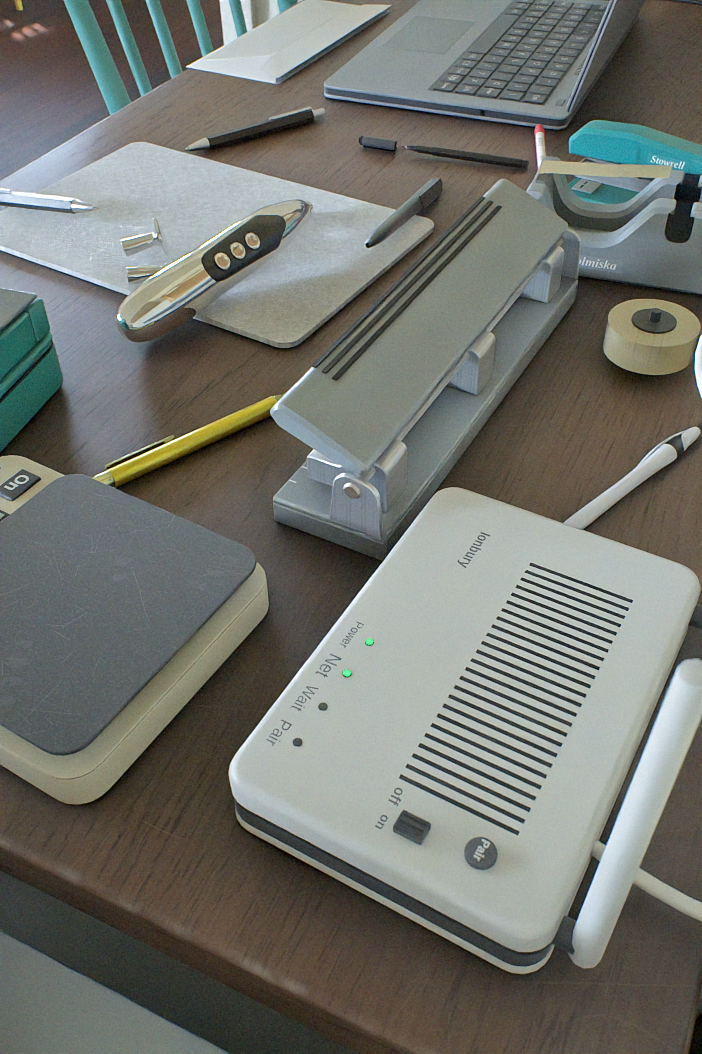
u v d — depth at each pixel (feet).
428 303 1.698
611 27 2.681
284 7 4.248
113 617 1.337
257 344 2.010
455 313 1.711
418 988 1.080
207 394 1.887
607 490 1.632
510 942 1.029
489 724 1.193
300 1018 1.126
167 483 1.699
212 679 1.390
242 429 1.806
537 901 1.033
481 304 1.752
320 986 1.083
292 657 1.416
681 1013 1.059
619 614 1.318
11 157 8.599
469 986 1.081
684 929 1.124
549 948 1.067
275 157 2.671
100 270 2.206
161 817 1.235
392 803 1.118
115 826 1.227
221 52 3.229
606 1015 1.058
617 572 1.375
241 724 1.334
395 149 2.685
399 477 1.552
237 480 1.702
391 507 1.563
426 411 1.744
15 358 1.764
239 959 1.108
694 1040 1.519
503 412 1.831
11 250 2.284
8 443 1.786
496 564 1.390
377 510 1.472
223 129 2.814
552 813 1.106
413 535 1.435
